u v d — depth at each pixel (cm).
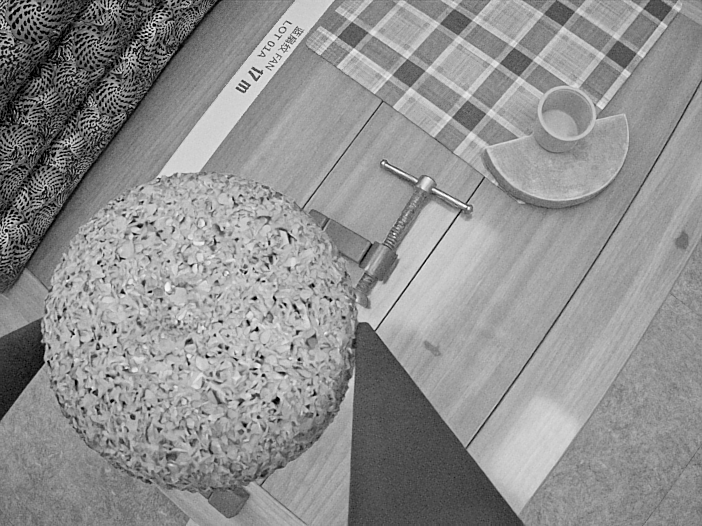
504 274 49.6
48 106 48.8
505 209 50.7
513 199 50.7
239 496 47.6
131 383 13.5
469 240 50.7
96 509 132.2
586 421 46.0
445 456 9.5
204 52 59.7
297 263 15.0
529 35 53.2
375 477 9.0
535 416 46.8
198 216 15.2
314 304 14.7
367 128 54.5
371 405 11.3
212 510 50.1
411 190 52.6
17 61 42.4
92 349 13.9
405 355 49.8
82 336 14.1
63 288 14.7
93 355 13.8
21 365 14.2
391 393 11.7
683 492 109.4
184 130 58.2
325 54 56.7
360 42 56.2
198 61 59.6
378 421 10.7
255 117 56.9
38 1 40.7
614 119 47.3
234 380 13.9
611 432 115.1
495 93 52.7
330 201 53.8
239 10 60.0
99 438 13.8
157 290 14.7
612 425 115.3
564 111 47.8
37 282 58.1
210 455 13.6
